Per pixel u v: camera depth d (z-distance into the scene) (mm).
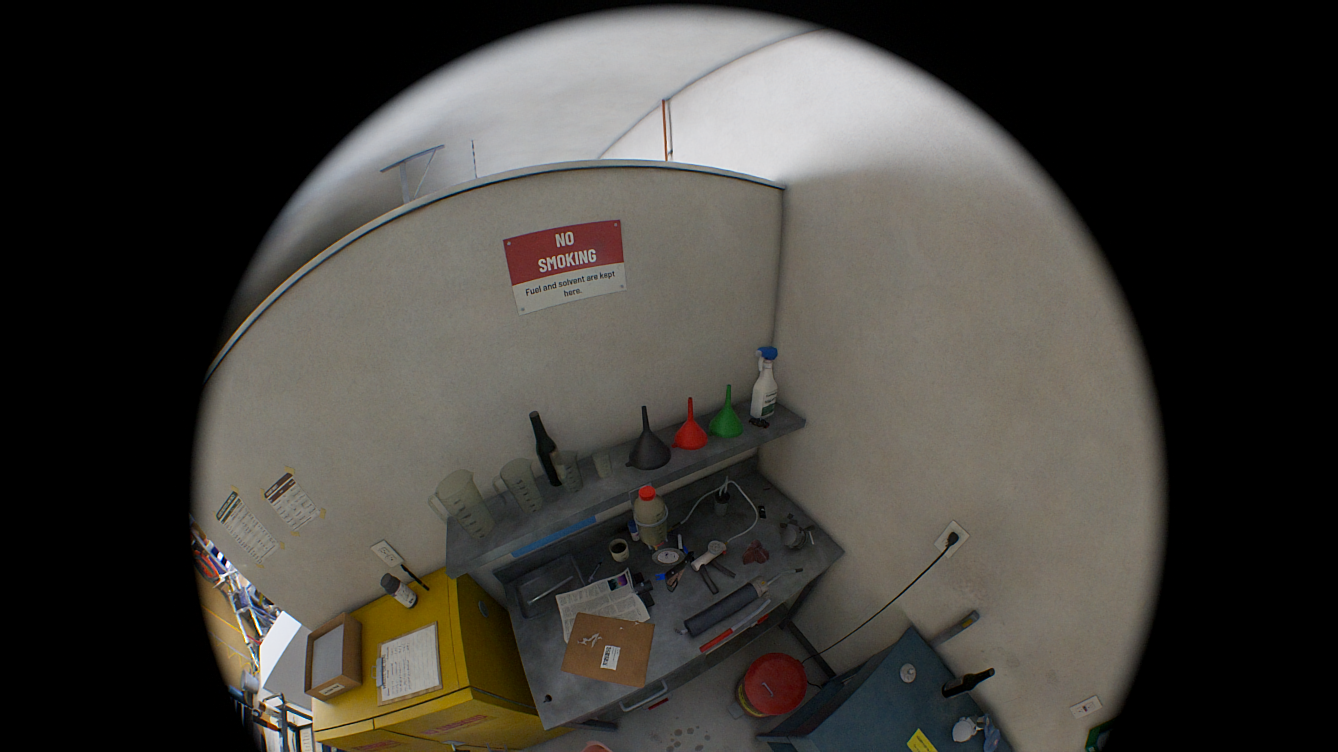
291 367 242
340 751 648
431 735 578
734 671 1575
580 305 617
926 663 712
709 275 718
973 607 597
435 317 442
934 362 524
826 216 545
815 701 1260
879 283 547
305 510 412
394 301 358
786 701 1095
